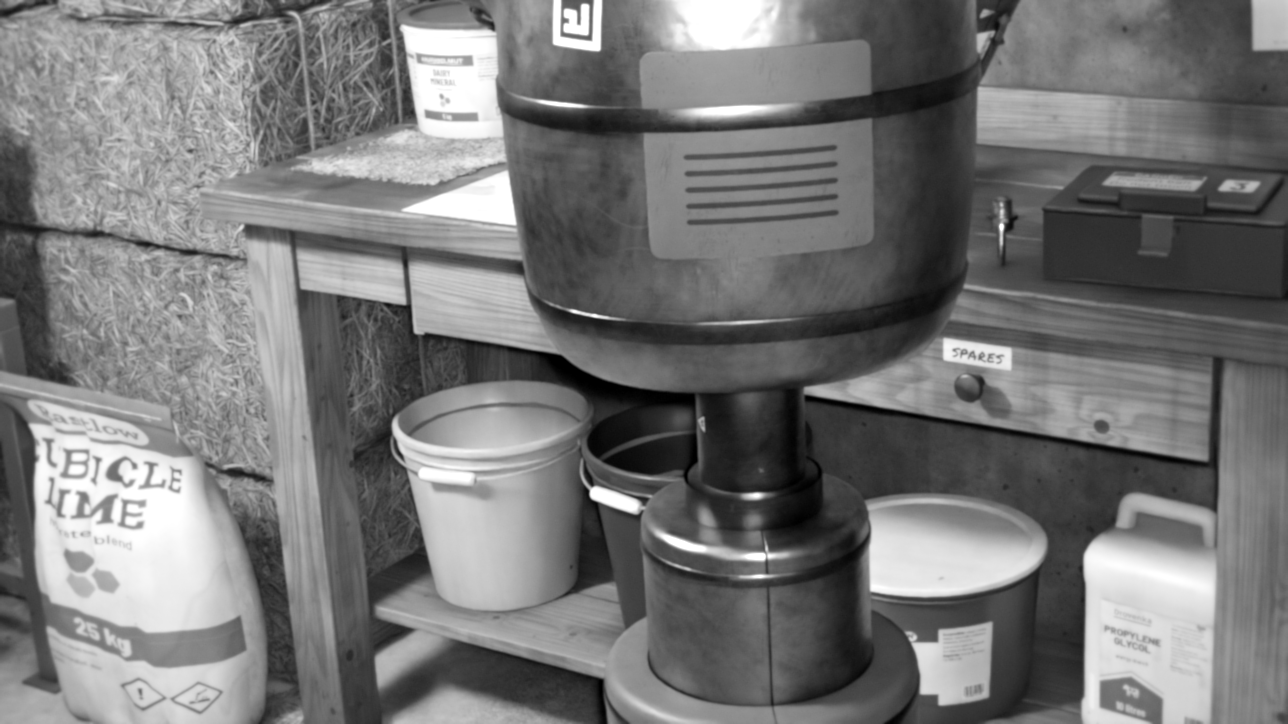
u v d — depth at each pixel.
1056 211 2.205
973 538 2.732
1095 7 2.715
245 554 3.100
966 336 2.301
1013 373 2.282
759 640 1.831
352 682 3.090
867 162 1.623
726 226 1.623
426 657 3.375
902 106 1.624
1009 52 2.802
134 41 3.066
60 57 3.165
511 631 2.995
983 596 2.593
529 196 1.711
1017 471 2.989
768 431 1.829
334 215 2.727
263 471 3.181
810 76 1.589
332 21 3.099
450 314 2.722
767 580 1.810
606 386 3.369
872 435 3.110
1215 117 2.644
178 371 3.219
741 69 1.583
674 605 1.858
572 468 3.026
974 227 2.451
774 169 1.607
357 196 2.761
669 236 1.632
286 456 2.979
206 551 3.024
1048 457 2.954
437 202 2.705
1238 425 2.151
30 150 3.276
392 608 3.091
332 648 3.048
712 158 1.604
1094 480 2.924
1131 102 2.701
